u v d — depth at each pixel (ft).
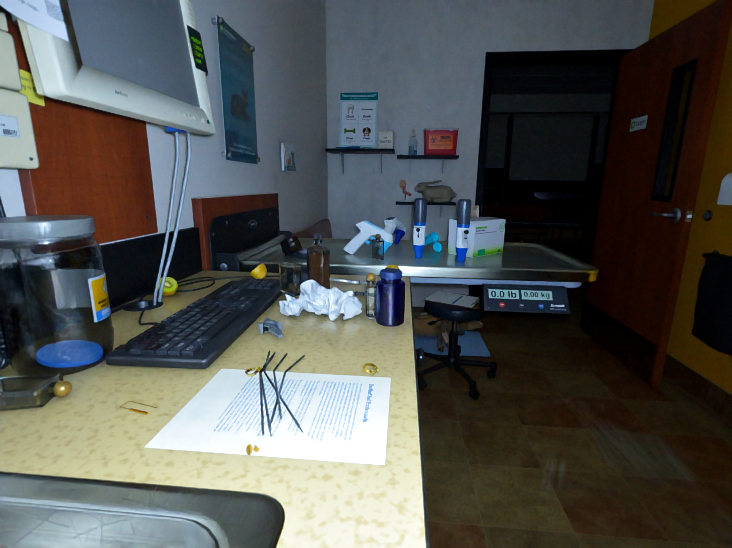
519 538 4.239
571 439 5.905
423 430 6.086
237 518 0.983
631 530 4.351
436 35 9.156
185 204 3.551
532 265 4.079
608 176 9.200
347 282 3.298
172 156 3.330
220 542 0.921
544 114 23.108
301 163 7.513
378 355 1.942
